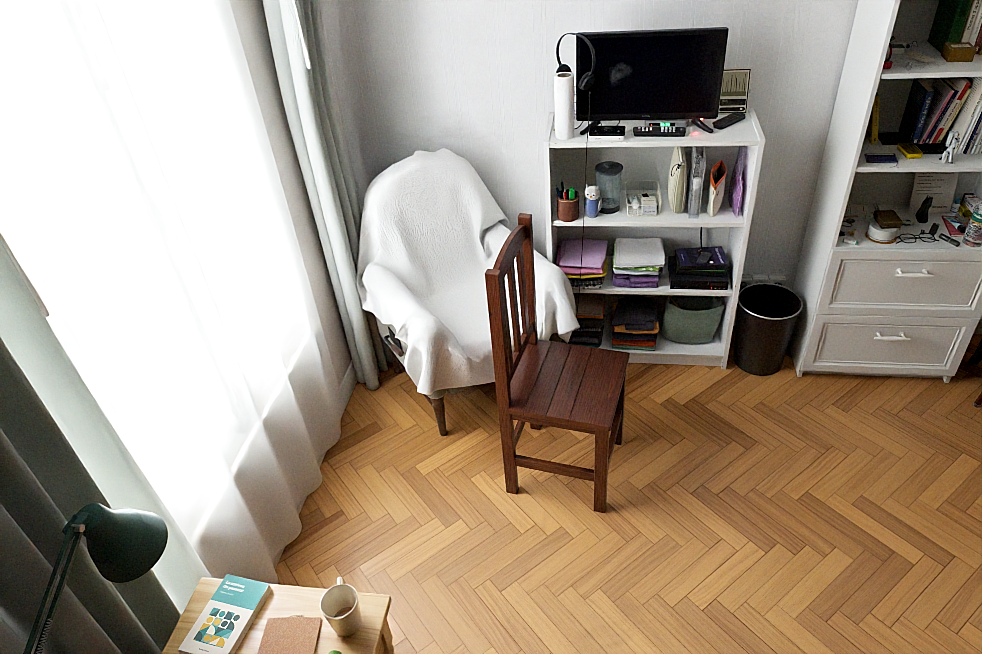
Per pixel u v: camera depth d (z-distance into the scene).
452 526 2.476
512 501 2.542
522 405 2.295
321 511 2.572
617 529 2.414
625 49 2.362
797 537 2.336
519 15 2.544
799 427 2.719
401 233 2.714
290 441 2.514
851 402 2.803
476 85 2.727
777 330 2.787
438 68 2.707
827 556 2.272
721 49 2.318
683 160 2.537
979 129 2.325
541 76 2.669
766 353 2.873
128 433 1.555
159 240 1.651
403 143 2.925
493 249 2.914
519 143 2.850
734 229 2.797
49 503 1.182
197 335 1.952
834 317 2.710
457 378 2.600
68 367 1.236
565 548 2.370
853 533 2.332
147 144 1.566
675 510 2.458
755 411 2.804
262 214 2.112
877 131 2.461
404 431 2.863
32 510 1.190
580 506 2.502
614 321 3.029
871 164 2.371
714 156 2.719
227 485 1.938
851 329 2.743
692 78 2.389
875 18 2.182
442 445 2.786
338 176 2.568
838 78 2.519
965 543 2.272
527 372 2.421
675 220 2.638
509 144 2.859
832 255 2.548
